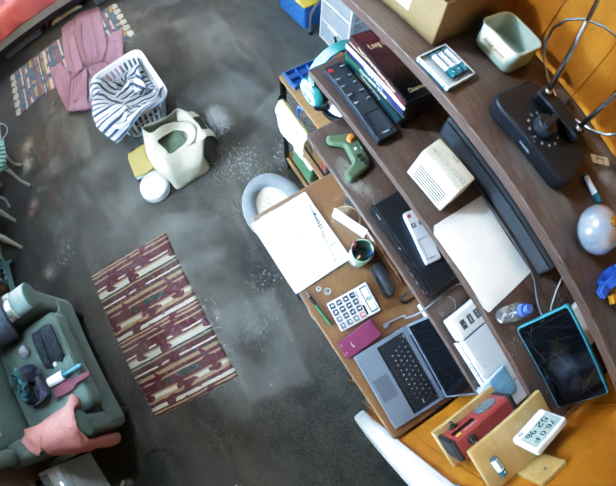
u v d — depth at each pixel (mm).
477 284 677
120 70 2250
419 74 482
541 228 418
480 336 862
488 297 671
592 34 394
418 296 954
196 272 2077
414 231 933
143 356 1942
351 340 1258
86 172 2237
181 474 1770
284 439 1844
